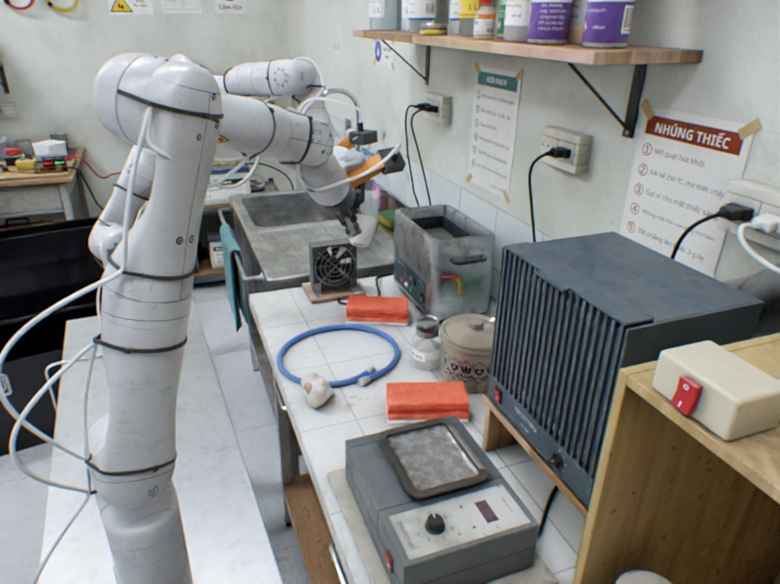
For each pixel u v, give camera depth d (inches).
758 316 27.26
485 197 60.08
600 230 44.47
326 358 49.87
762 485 14.60
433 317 48.17
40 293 92.11
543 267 30.01
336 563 36.78
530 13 38.09
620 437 19.82
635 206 40.69
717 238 34.88
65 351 57.51
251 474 80.80
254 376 102.49
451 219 60.94
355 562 31.40
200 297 130.59
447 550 27.85
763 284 28.62
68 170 108.15
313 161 33.68
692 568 25.51
